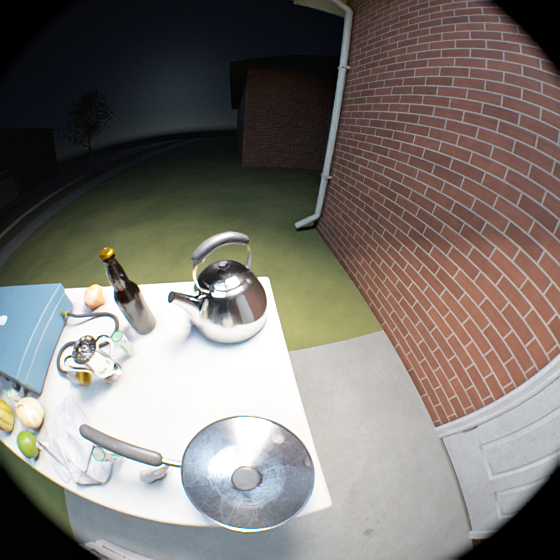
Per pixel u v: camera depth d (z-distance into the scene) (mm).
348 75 1215
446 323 786
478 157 501
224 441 187
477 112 406
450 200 720
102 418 214
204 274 395
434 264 872
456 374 671
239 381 350
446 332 780
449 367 725
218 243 340
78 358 217
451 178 684
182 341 401
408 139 886
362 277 1565
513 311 420
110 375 280
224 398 318
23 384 124
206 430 199
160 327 418
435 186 794
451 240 751
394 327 1195
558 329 186
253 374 365
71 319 361
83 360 229
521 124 222
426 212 888
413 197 963
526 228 351
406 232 1060
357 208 1548
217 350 398
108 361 266
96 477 109
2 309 186
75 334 333
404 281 1107
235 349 406
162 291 508
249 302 397
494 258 521
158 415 262
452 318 750
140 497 120
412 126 822
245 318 392
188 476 140
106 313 401
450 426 589
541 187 241
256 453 178
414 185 937
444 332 793
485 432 375
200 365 364
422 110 709
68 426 159
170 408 280
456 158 621
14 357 135
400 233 1112
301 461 177
